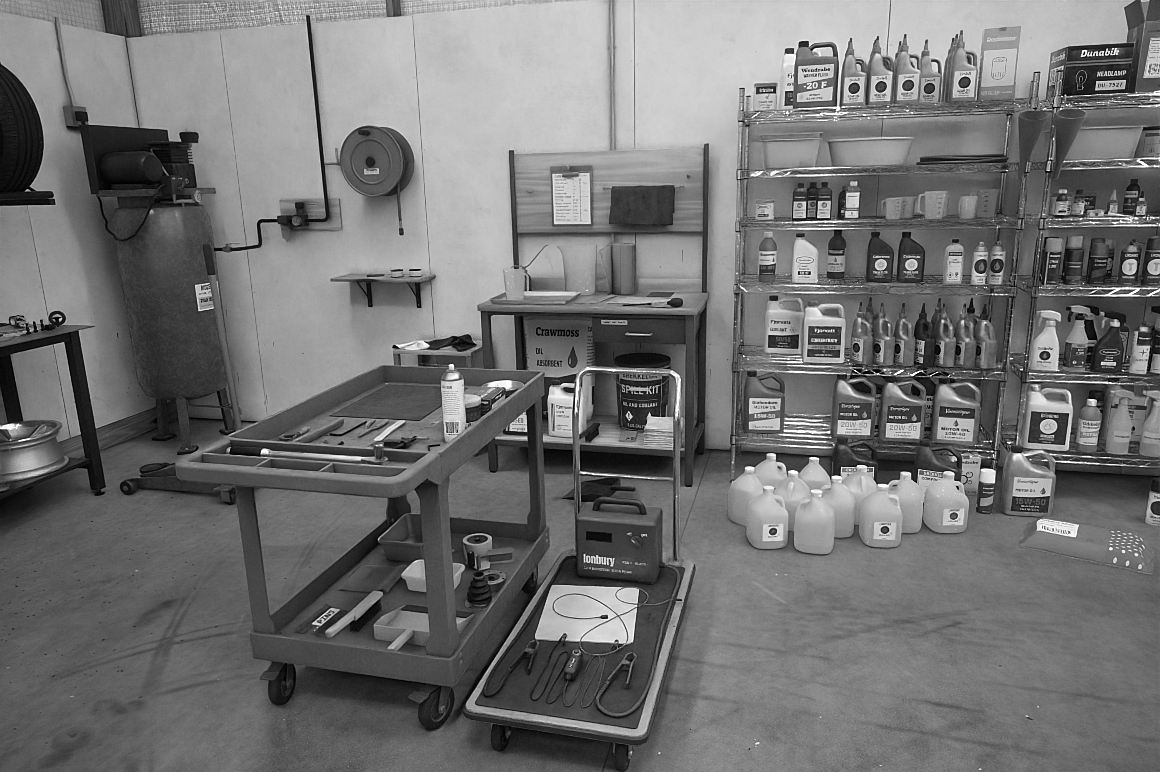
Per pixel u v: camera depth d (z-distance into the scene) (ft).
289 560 11.265
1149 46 11.008
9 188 12.215
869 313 13.253
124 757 7.478
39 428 13.574
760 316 14.416
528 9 14.177
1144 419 12.536
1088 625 9.210
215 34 15.804
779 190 13.828
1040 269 11.697
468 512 12.722
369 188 15.049
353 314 16.500
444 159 15.220
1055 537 10.974
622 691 7.305
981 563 10.692
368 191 15.068
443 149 15.179
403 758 7.359
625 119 14.200
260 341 17.226
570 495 13.244
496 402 8.707
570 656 7.678
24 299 14.431
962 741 7.404
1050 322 12.003
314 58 15.402
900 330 12.634
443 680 7.495
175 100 16.371
